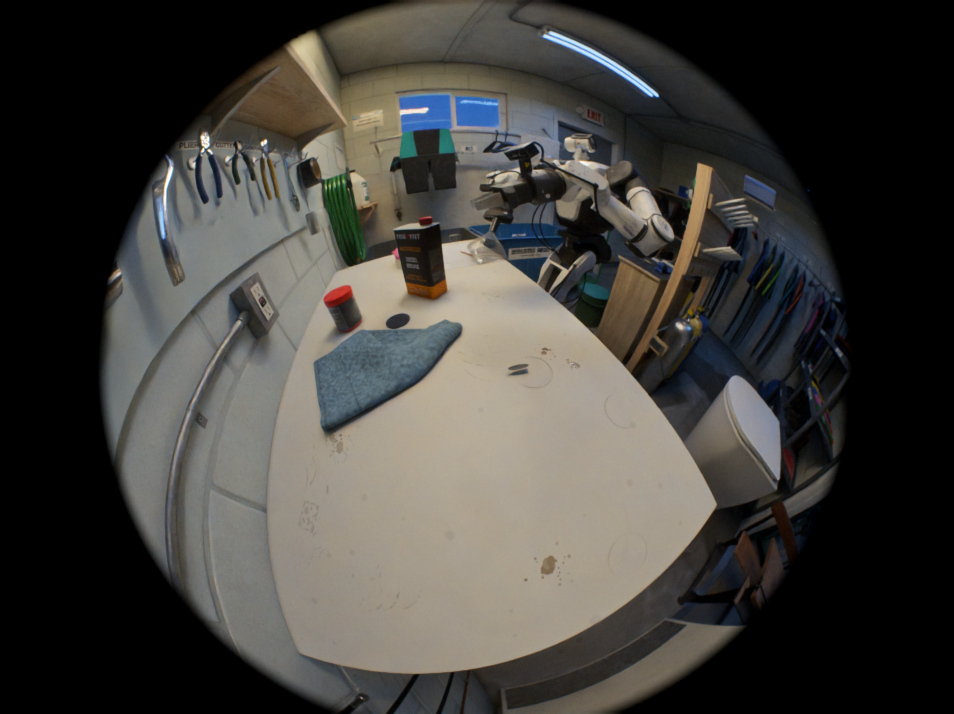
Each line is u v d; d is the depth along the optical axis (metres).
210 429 0.135
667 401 1.261
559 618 0.113
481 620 0.122
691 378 1.381
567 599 0.131
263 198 0.236
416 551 0.185
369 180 1.220
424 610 0.130
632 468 0.233
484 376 0.362
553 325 0.452
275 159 0.217
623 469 0.235
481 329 0.448
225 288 0.191
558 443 0.275
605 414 0.298
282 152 0.232
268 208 0.268
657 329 1.079
